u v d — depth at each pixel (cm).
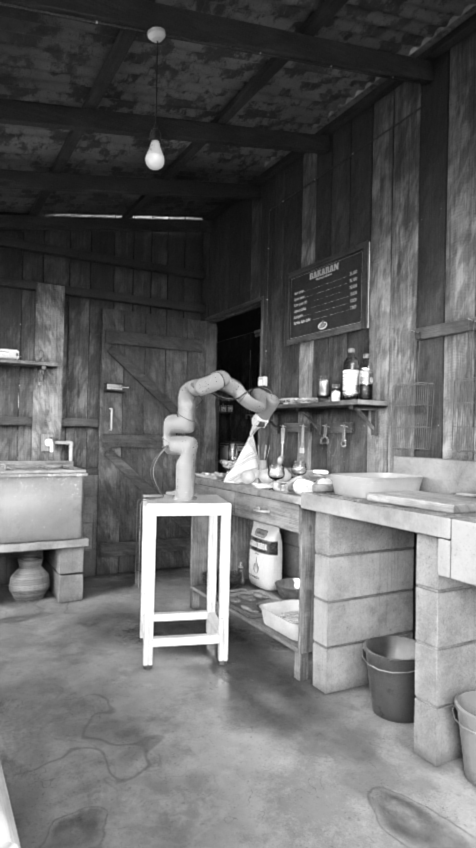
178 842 154.6
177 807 168.8
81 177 345.3
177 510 268.9
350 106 313.6
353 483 236.1
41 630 314.4
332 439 328.4
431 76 268.9
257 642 302.9
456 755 196.9
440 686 193.4
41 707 227.6
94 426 437.2
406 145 283.8
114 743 202.5
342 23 241.3
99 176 350.5
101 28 223.6
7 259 413.5
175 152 345.4
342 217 325.8
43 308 417.7
